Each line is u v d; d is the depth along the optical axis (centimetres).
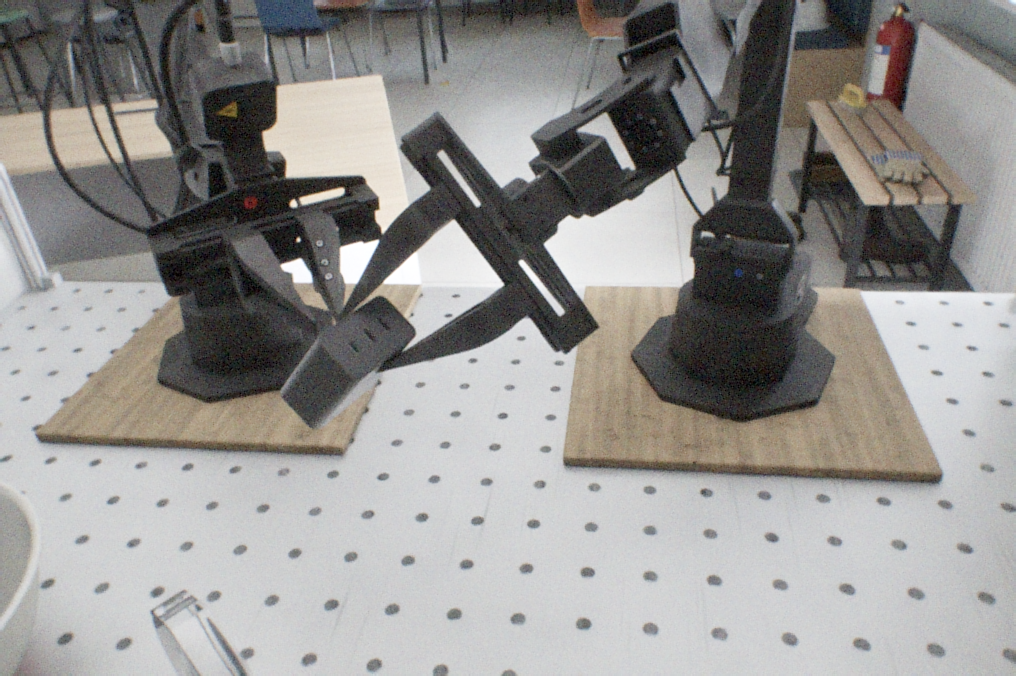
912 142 277.6
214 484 78.7
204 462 81.6
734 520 70.4
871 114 305.7
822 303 98.2
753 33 72.8
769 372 82.7
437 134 43.1
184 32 61.2
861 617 61.2
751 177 77.4
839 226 327.6
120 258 344.4
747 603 62.9
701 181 377.7
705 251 81.7
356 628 63.2
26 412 91.1
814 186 333.9
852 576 64.5
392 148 214.7
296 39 719.7
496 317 43.1
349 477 78.3
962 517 69.1
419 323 102.5
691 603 63.2
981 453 75.7
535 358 94.0
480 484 76.3
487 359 94.5
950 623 60.2
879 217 260.1
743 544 68.0
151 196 282.9
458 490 75.8
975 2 281.2
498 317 43.2
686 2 47.7
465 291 109.0
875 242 264.5
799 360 86.7
